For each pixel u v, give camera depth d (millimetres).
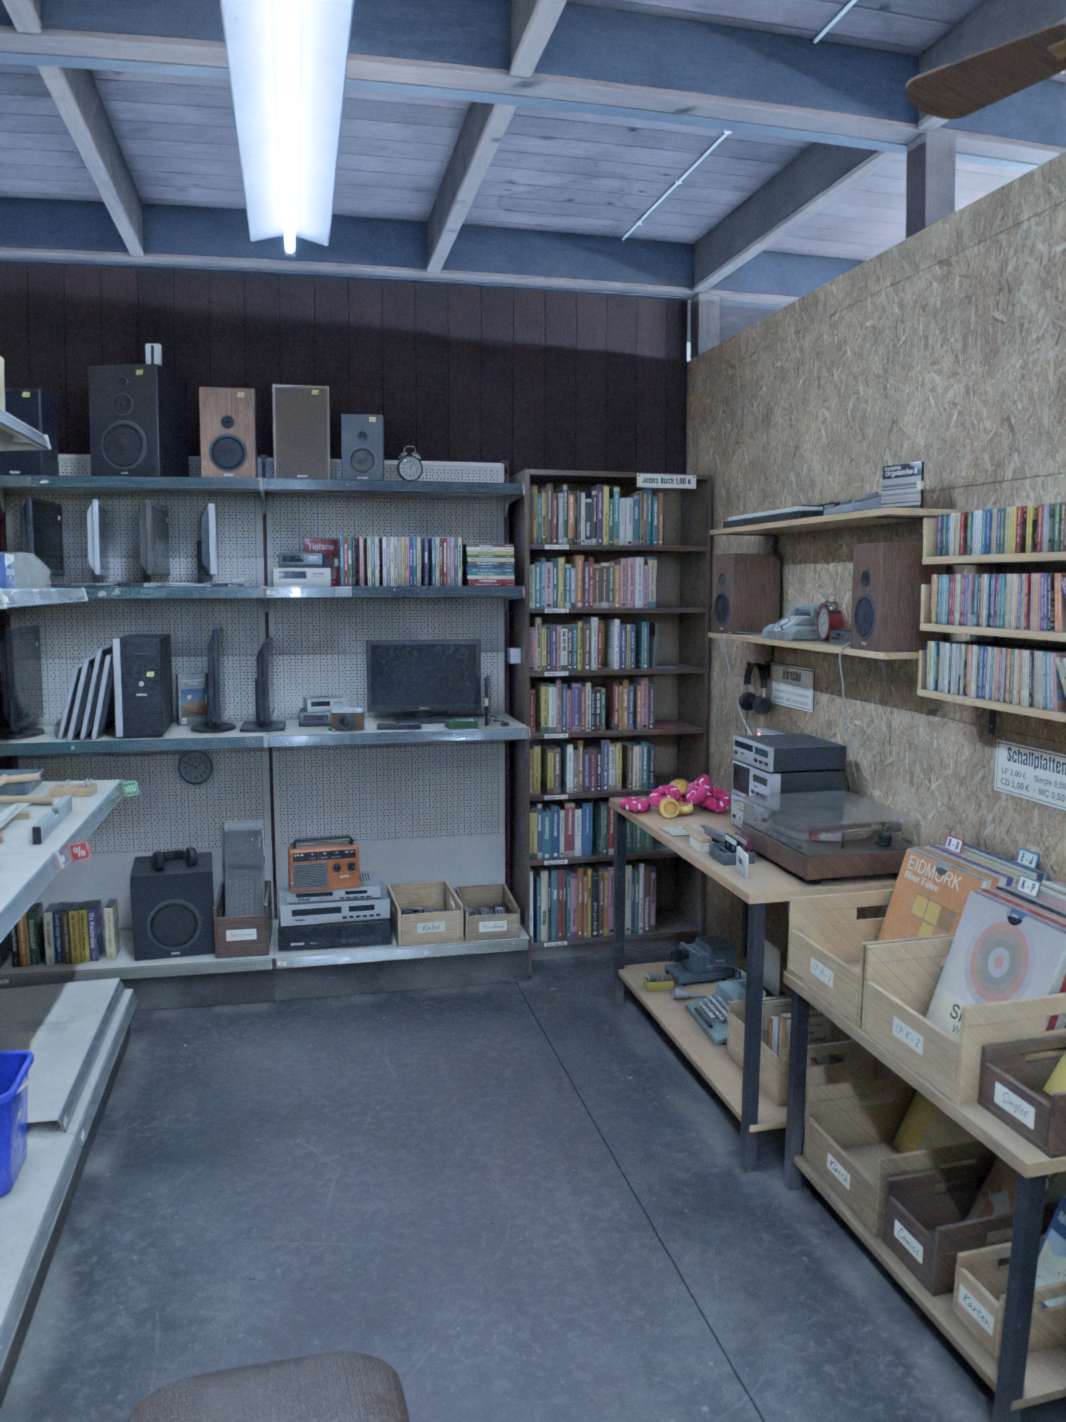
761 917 2687
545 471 4149
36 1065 2876
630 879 4451
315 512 4191
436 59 2468
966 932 2259
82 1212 2549
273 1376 1325
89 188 3711
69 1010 3263
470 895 4416
